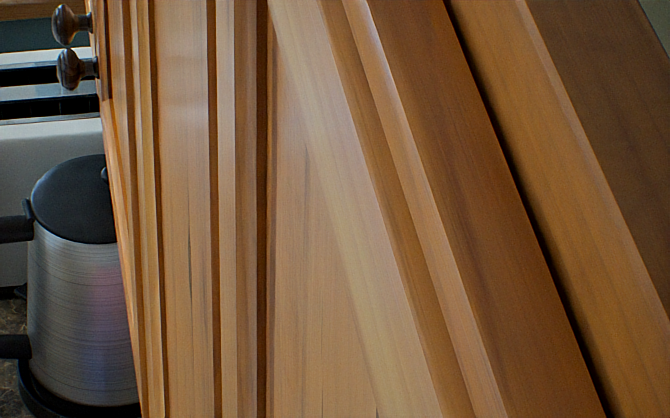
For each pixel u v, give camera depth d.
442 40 0.336
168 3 0.822
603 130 0.274
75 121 1.902
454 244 0.296
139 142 0.995
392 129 0.325
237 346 0.578
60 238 1.730
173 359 1.001
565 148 0.281
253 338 0.569
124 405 1.827
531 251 0.293
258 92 0.513
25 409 1.867
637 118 0.277
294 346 0.504
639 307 0.252
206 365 0.696
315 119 0.379
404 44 0.335
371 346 0.337
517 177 0.310
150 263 1.018
